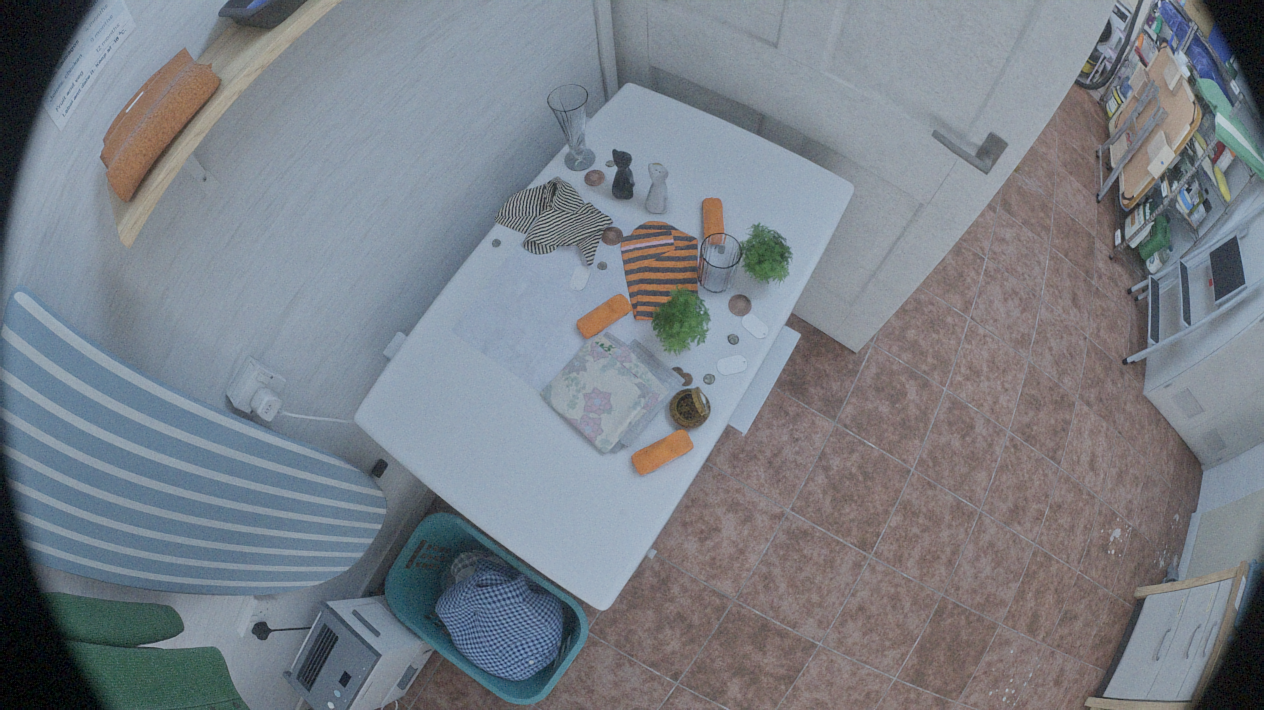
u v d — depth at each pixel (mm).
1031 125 677
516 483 805
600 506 791
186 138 290
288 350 782
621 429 811
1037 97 622
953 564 1482
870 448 1638
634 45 1145
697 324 813
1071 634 1310
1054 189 2021
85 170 249
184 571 562
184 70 295
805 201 973
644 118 1054
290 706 1189
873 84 867
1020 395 1673
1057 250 1894
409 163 842
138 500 437
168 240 452
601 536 775
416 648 1234
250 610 846
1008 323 1776
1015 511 1525
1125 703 849
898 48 753
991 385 1693
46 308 210
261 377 690
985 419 1650
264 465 723
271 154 563
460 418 843
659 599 1498
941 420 1658
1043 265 1866
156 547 484
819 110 1002
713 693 1384
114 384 364
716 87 1125
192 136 295
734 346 875
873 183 1089
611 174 1003
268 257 652
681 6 972
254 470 701
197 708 390
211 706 432
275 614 1002
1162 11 1016
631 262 928
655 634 1459
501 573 1275
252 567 763
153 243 427
